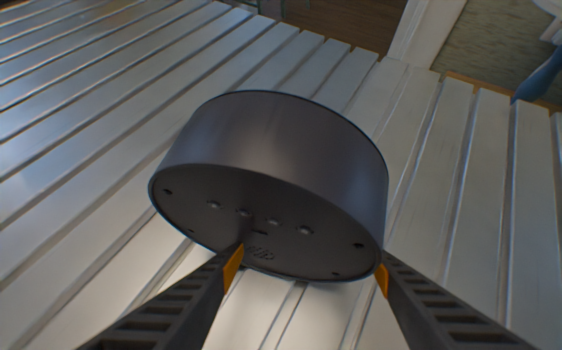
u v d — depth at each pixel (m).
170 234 0.212
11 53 0.347
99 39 0.385
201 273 0.115
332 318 0.183
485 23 0.624
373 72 0.386
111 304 0.181
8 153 0.251
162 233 0.212
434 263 0.210
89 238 0.207
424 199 0.245
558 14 0.381
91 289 0.186
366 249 0.119
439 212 0.238
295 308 0.186
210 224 0.149
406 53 0.742
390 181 0.255
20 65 0.333
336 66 0.385
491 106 0.334
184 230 0.171
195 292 0.099
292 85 0.338
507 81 0.683
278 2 2.563
